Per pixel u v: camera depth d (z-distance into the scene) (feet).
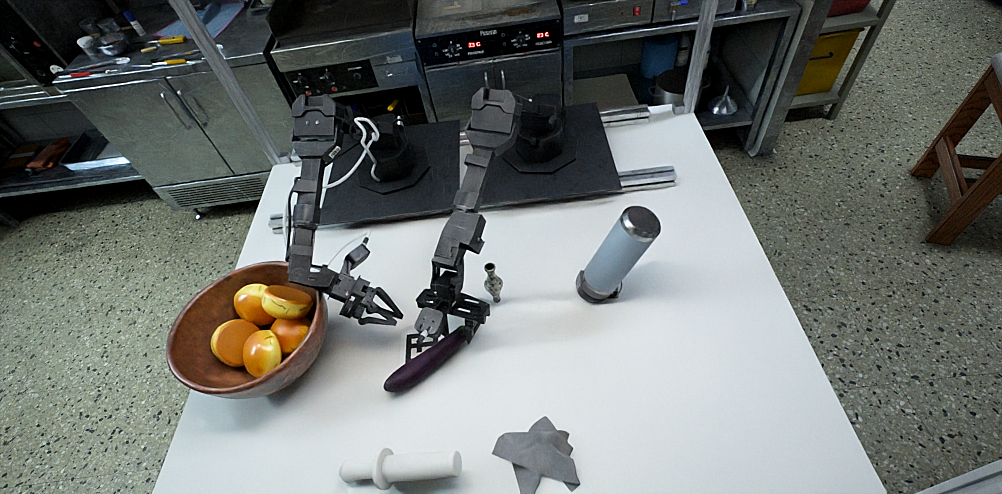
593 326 3.453
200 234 8.753
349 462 2.924
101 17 7.753
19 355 7.486
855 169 8.008
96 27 7.105
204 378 3.187
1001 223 7.044
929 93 8.980
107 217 9.338
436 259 2.991
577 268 3.783
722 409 2.992
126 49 6.949
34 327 7.805
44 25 6.784
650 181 4.150
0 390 7.125
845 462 2.734
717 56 9.334
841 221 7.376
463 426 3.105
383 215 4.164
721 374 3.131
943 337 6.084
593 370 3.246
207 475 3.081
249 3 7.572
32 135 9.820
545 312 3.568
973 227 7.052
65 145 9.472
